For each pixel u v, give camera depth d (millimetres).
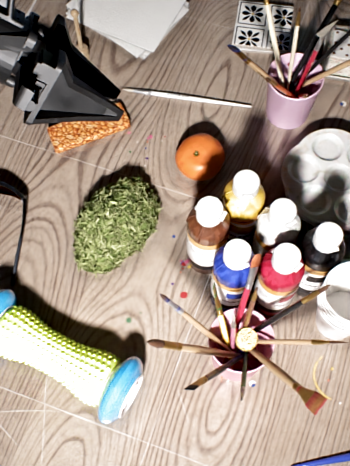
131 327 924
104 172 1017
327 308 807
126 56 1098
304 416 873
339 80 1064
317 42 883
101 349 913
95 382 821
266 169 1013
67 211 993
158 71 1085
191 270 954
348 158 980
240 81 1075
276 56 969
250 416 875
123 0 1123
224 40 1106
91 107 584
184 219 984
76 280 952
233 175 1010
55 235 979
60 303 939
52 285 949
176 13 1111
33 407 885
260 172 1011
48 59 534
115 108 588
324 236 794
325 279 811
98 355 838
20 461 859
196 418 876
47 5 1142
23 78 540
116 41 1094
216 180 1008
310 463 845
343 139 988
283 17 1105
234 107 1056
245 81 1075
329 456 854
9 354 855
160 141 1035
